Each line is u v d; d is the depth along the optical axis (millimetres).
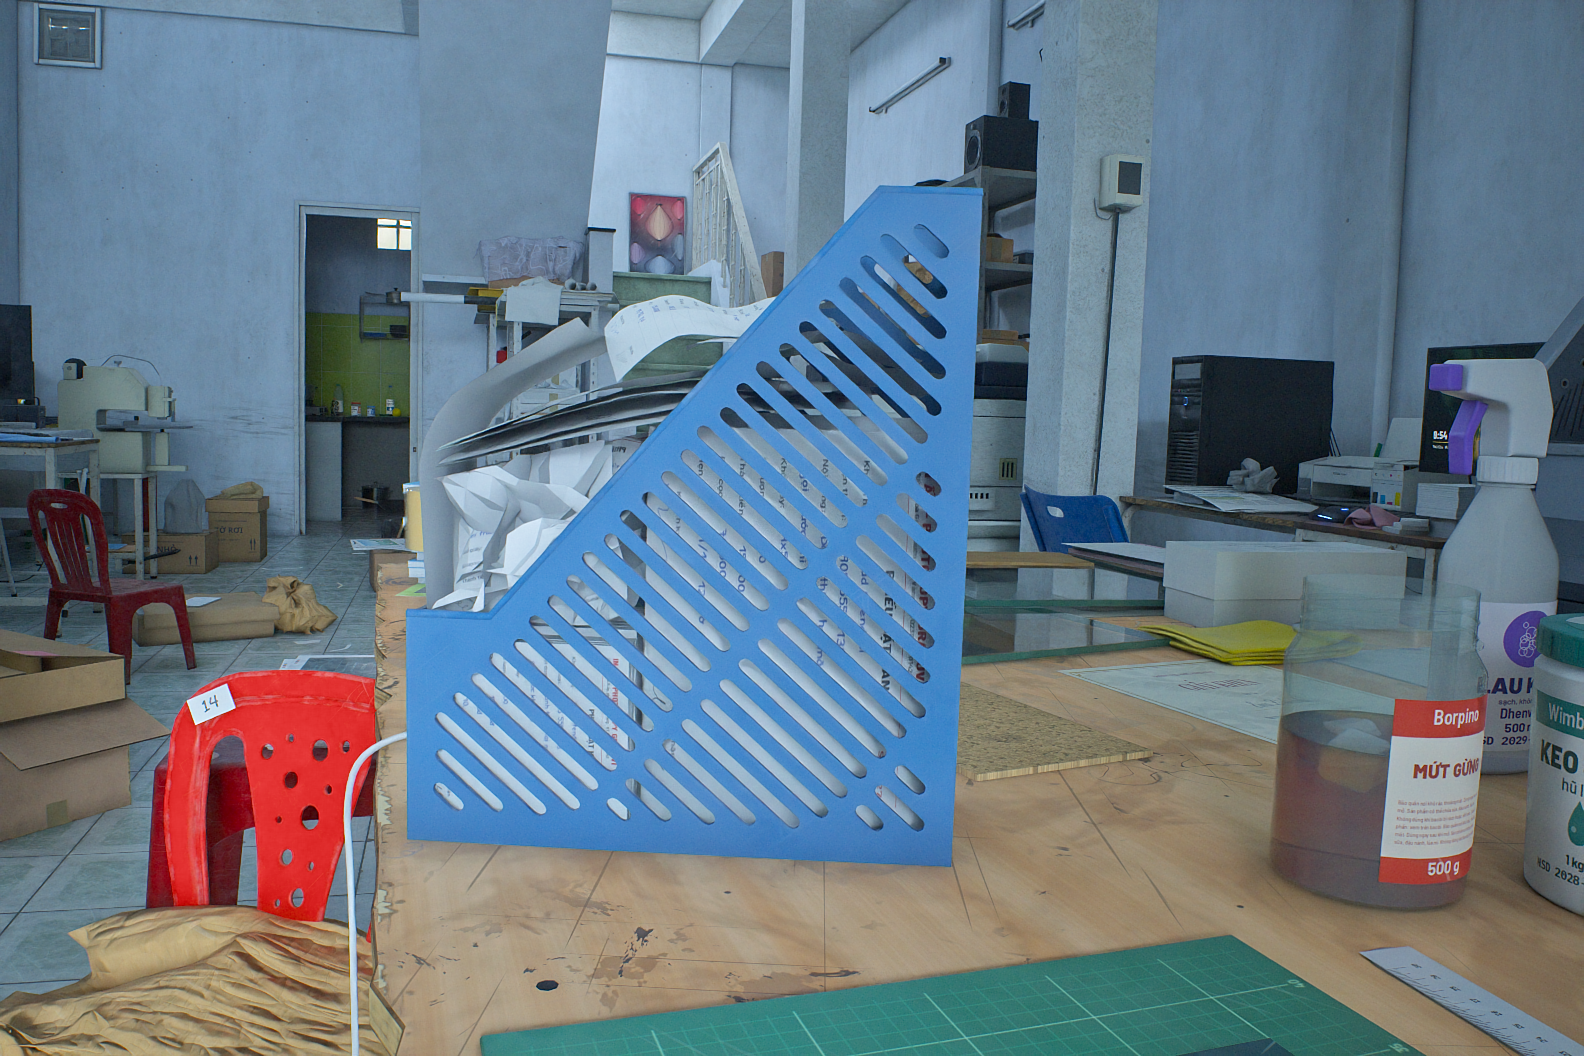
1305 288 3913
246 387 8197
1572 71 2930
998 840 602
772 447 580
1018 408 4295
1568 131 2945
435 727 569
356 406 10520
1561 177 2968
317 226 10413
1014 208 5997
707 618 558
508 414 6973
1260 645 1082
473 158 6980
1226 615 1237
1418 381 3440
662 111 8753
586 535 557
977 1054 390
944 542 550
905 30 7475
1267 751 781
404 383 10735
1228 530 4312
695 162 8855
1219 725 846
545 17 6392
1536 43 3032
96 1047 1047
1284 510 2991
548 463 591
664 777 598
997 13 6118
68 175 7766
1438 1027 419
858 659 588
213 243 8047
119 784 2748
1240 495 3198
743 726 562
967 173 5294
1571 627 536
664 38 8653
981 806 654
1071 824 629
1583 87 2901
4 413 6523
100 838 2557
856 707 559
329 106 8152
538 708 566
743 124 8920
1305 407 3407
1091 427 3480
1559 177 2973
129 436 5914
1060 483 3472
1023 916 509
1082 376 3456
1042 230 3565
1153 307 4787
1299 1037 405
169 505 6441
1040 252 3577
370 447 10715
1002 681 970
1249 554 1233
